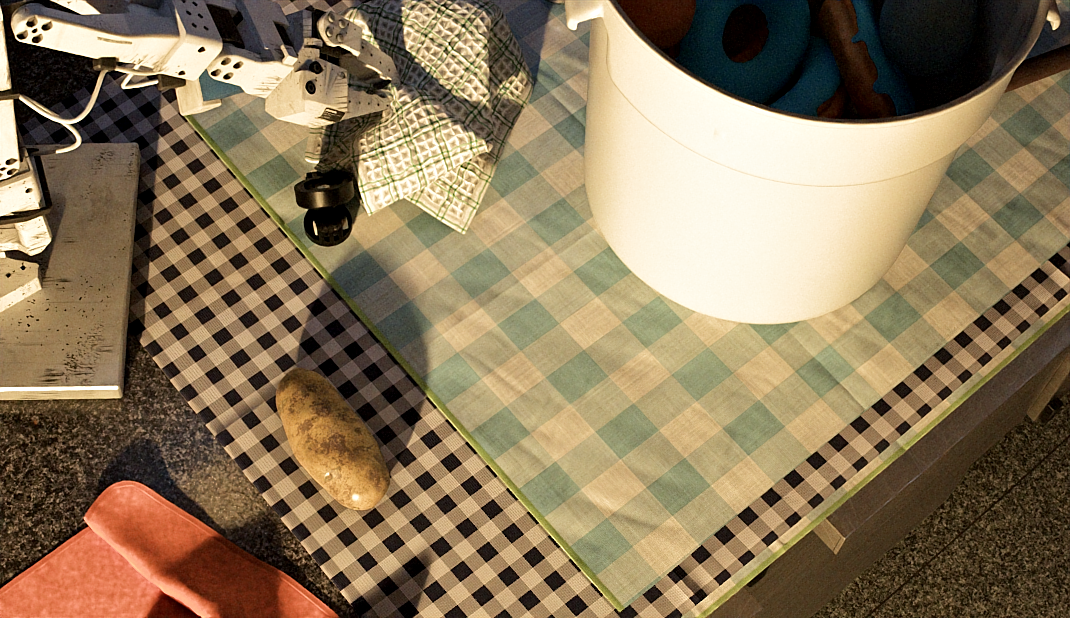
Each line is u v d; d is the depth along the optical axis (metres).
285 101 1.050
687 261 1.053
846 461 1.071
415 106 1.112
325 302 1.108
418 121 1.109
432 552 1.028
